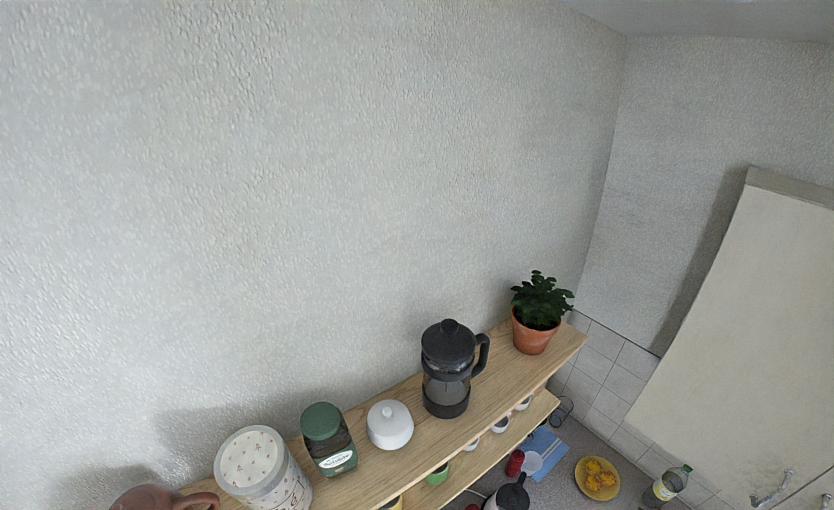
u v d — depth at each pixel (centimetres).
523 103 54.2
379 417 48.9
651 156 75.2
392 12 34.0
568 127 66.2
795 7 25.7
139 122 24.0
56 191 21.2
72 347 26.2
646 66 67.4
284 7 27.3
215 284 35.1
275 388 46.7
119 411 31.9
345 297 48.1
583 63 60.6
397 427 47.4
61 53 17.4
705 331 49.5
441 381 49.4
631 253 89.2
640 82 70.4
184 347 35.2
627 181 83.7
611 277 97.8
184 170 28.4
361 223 44.5
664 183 74.3
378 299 52.4
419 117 42.9
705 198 65.8
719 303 46.2
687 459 56.2
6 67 14.8
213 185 30.8
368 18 32.8
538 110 57.5
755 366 41.6
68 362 26.3
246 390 43.5
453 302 65.5
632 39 67.5
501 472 109.3
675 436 58.5
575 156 72.9
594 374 113.2
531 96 54.8
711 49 52.7
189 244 31.5
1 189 17.7
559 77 57.5
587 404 119.8
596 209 93.9
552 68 55.2
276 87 30.6
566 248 90.2
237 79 27.9
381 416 49.0
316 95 33.5
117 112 22.4
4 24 13.3
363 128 38.7
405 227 49.6
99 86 20.5
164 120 25.4
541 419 82.1
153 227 28.4
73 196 22.4
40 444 25.6
